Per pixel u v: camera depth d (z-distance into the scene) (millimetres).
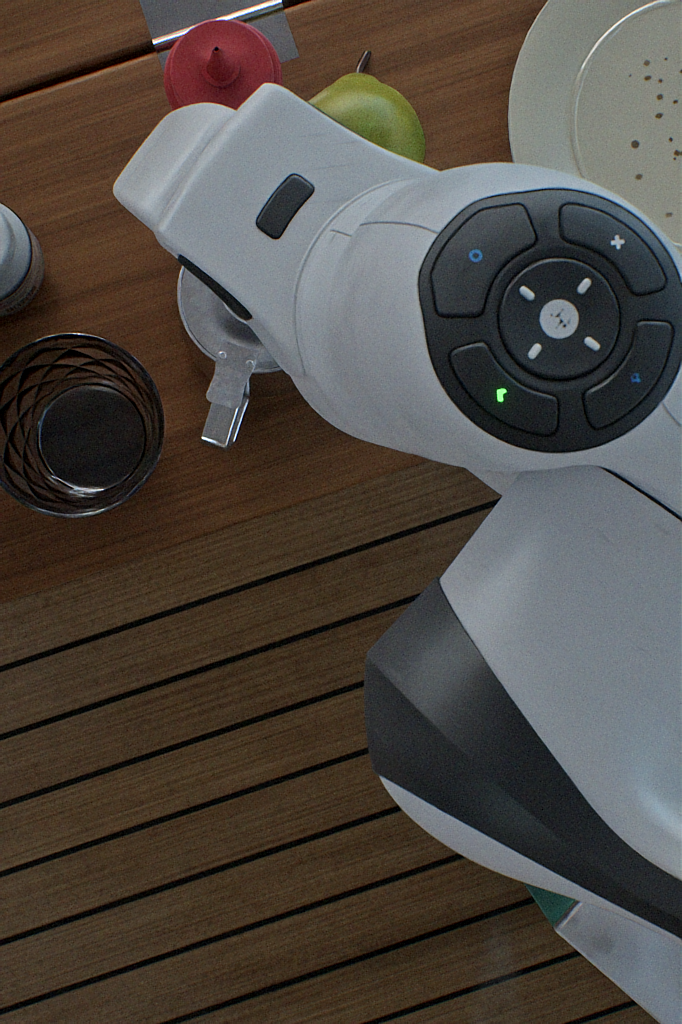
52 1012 1821
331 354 642
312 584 1833
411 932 1827
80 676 1829
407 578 1834
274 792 1828
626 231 546
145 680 1829
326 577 1833
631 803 584
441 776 594
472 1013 1825
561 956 1827
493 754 585
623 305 545
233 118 679
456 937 1827
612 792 585
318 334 649
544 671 589
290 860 1827
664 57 1096
